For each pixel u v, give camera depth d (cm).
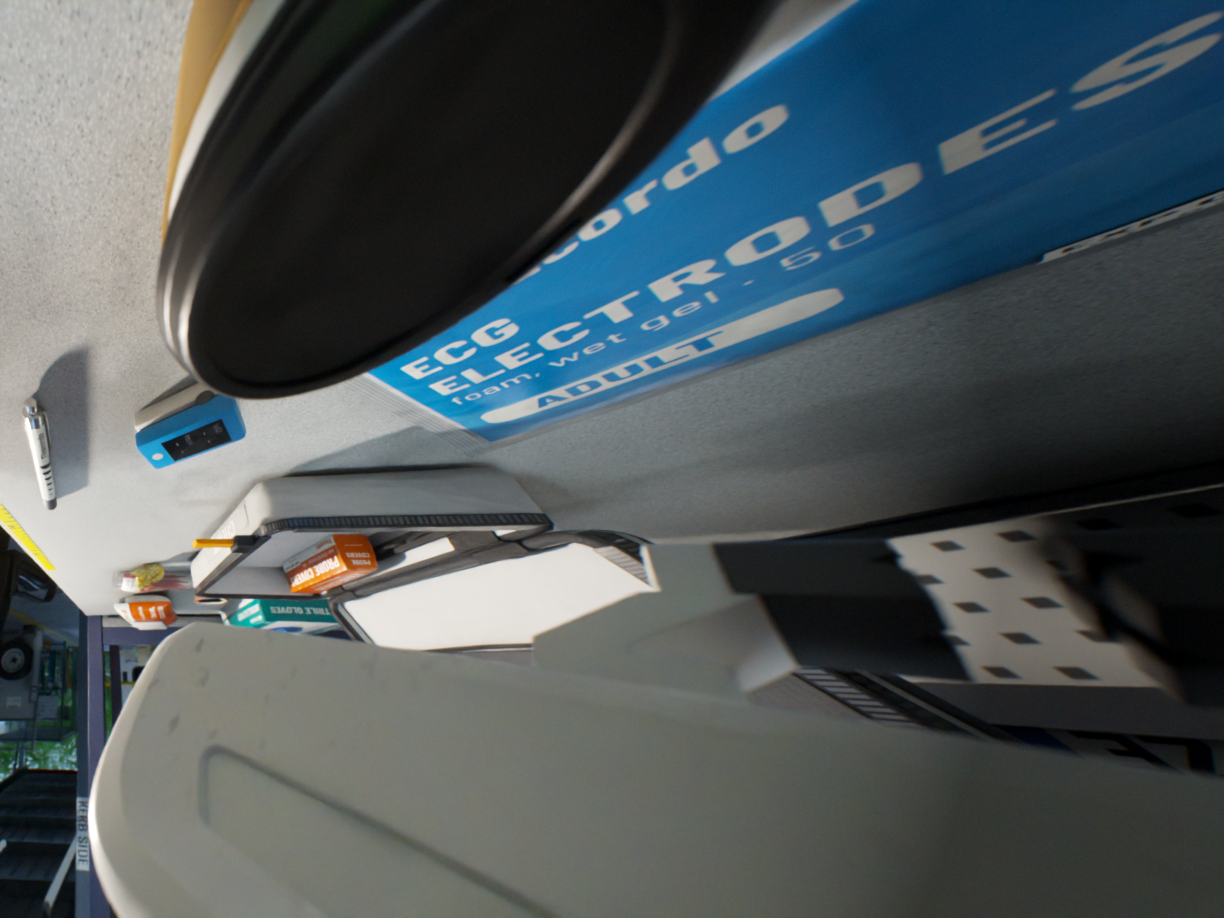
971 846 5.3
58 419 24.7
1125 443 32.1
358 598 45.2
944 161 15.4
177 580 61.1
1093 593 7.9
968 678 7.9
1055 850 5.2
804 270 17.6
